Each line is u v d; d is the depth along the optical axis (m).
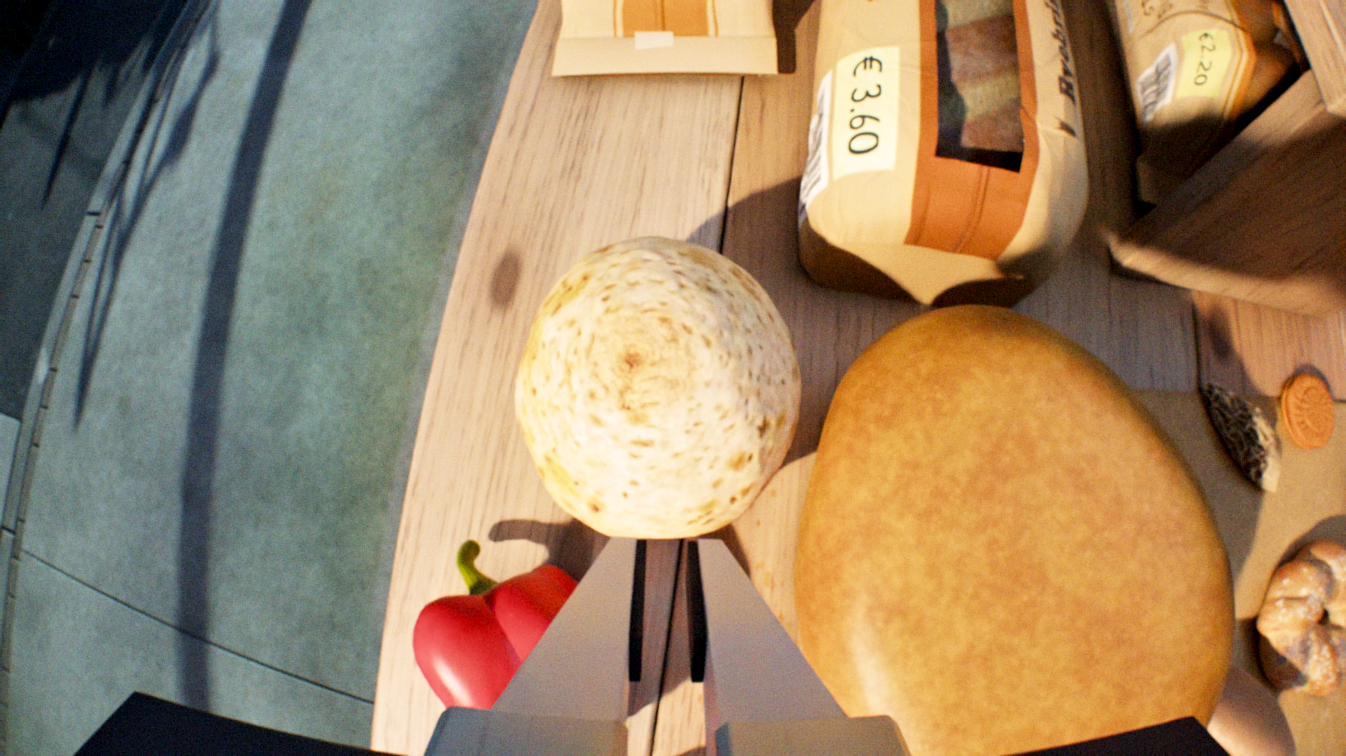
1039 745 0.175
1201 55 0.277
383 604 1.060
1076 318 0.315
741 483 0.228
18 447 1.168
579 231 0.337
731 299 0.227
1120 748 0.050
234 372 1.189
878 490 0.214
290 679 1.022
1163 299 0.316
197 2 1.532
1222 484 0.286
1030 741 0.176
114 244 1.299
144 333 1.225
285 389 1.175
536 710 0.072
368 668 1.028
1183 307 0.314
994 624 0.191
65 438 1.164
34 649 1.024
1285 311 0.311
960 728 0.183
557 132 0.355
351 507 1.109
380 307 1.212
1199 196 0.241
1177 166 0.320
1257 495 0.283
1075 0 0.376
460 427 0.311
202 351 1.206
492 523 0.298
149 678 1.016
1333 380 0.297
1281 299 0.299
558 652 0.085
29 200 1.378
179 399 1.178
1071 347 0.223
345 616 1.054
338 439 1.144
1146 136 0.323
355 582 1.071
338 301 1.220
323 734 0.993
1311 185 0.202
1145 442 0.201
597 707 0.073
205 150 1.354
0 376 1.224
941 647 0.192
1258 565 0.272
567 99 0.361
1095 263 0.323
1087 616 0.185
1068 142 0.236
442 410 0.314
